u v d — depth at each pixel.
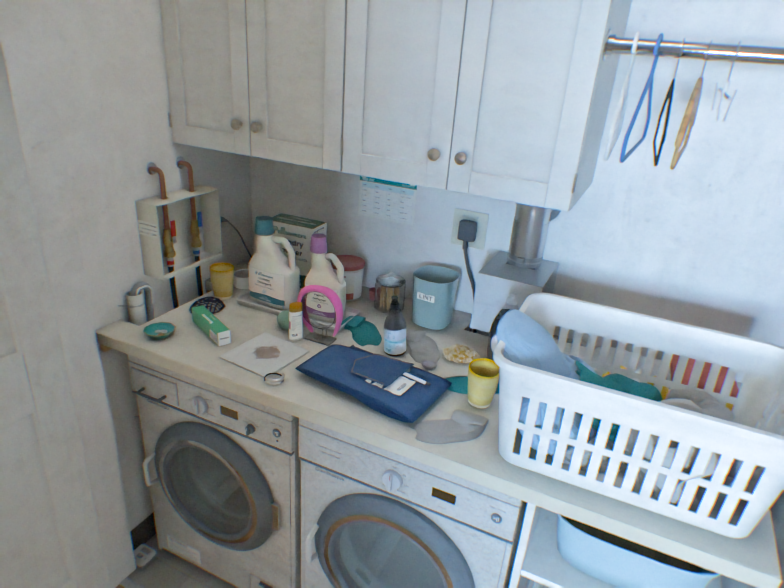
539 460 1.250
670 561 1.361
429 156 1.427
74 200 1.559
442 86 1.378
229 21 1.568
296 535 1.738
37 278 1.379
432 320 1.845
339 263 1.790
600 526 1.180
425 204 1.924
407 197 1.941
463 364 1.676
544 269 1.729
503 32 1.284
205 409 1.661
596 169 1.651
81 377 1.640
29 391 1.439
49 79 1.353
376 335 1.795
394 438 1.349
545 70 1.274
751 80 1.420
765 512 1.097
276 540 1.777
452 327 1.886
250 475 1.670
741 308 1.615
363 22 1.406
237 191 2.154
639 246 1.675
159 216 1.835
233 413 1.628
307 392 1.497
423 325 1.868
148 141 1.732
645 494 1.172
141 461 2.039
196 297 2.091
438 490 1.393
